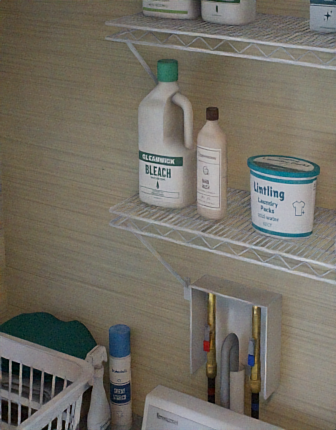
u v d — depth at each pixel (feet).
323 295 8.066
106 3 8.775
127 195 9.062
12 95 9.662
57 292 9.826
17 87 9.602
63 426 9.173
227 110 8.258
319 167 7.233
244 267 8.465
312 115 7.806
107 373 9.644
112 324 9.480
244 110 8.162
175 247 8.856
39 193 9.706
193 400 8.470
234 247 8.485
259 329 8.291
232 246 8.495
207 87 8.329
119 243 9.230
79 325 9.519
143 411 9.466
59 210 9.593
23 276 10.064
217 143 7.512
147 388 9.379
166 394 8.568
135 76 8.745
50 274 9.834
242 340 8.602
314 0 7.080
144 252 9.076
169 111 7.828
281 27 7.323
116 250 9.268
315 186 7.228
